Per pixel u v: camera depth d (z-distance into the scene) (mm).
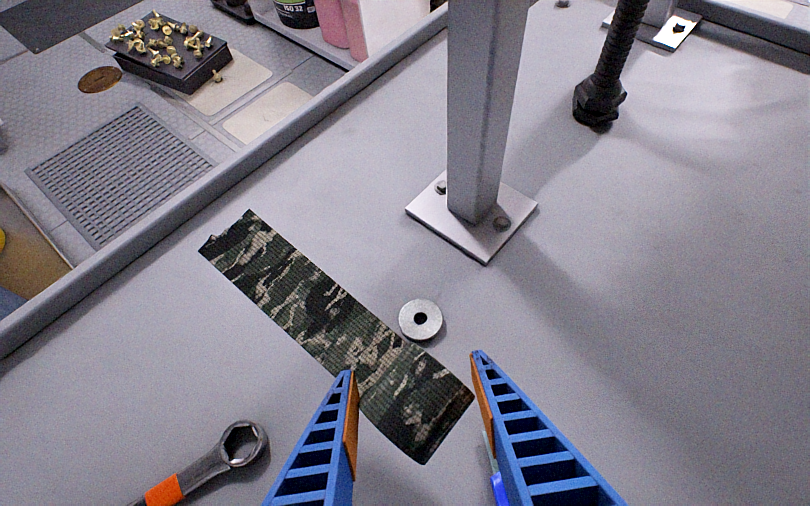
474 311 306
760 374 274
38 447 272
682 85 419
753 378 273
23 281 1348
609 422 264
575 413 267
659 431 260
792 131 381
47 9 2211
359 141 399
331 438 150
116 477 261
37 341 310
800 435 255
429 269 325
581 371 280
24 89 1878
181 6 2173
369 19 1544
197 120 1717
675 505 240
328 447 140
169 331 309
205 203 363
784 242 323
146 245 341
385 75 448
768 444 253
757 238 326
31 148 1680
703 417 263
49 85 1884
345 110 423
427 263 328
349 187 371
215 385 287
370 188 369
